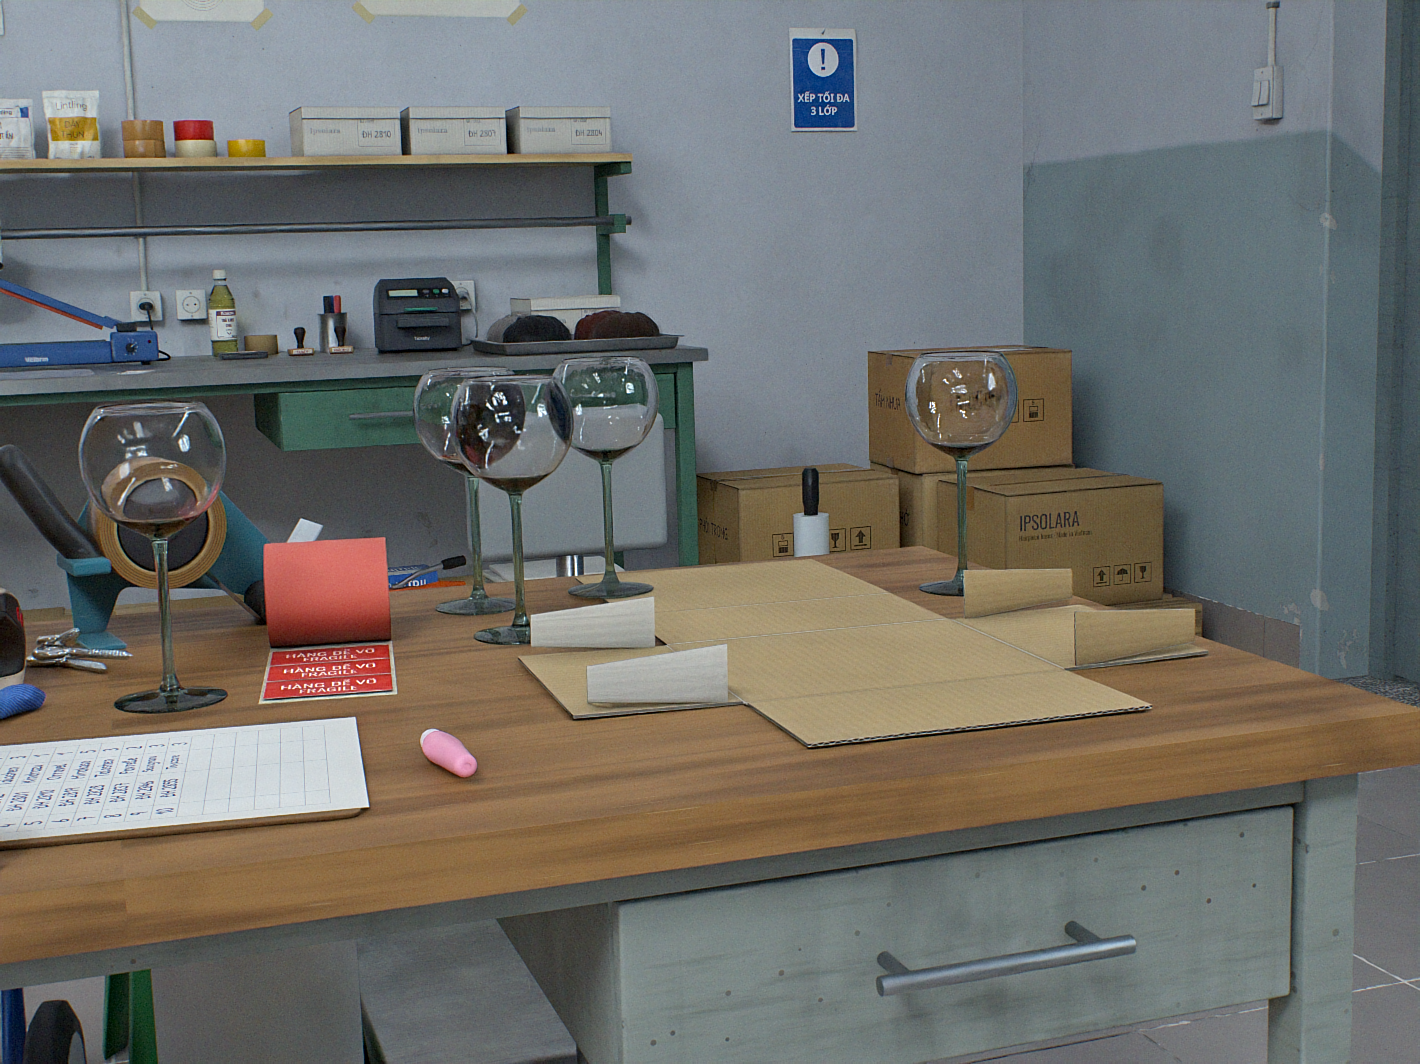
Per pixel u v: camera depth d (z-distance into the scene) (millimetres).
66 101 4370
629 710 1218
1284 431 4289
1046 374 4826
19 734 1218
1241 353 4425
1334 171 4075
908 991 1065
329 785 1067
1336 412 4164
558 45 4874
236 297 4692
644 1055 1062
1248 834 1180
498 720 1219
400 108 4762
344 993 1879
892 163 5231
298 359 4341
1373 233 4131
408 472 4898
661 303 5064
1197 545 4664
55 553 4633
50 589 4641
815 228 5182
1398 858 3030
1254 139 4312
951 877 1112
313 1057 1846
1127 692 1246
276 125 4667
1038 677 1282
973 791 1076
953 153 5289
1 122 4322
